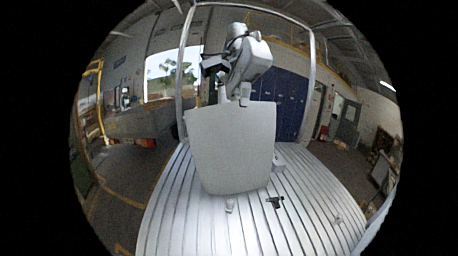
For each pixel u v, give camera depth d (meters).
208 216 0.254
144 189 0.998
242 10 2.242
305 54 1.808
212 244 0.184
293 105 2.023
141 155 1.624
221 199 0.316
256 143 0.256
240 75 0.161
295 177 0.424
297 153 0.622
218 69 0.195
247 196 0.346
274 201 0.304
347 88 2.275
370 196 0.602
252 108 0.220
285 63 1.962
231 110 0.214
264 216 0.275
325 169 0.470
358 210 0.157
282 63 1.963
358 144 2.807
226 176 0.284
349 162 1.908
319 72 2.052
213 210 0.286
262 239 0.196
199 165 0.261
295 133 2.366
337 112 4.223
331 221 0.190
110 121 0.854
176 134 2.135
